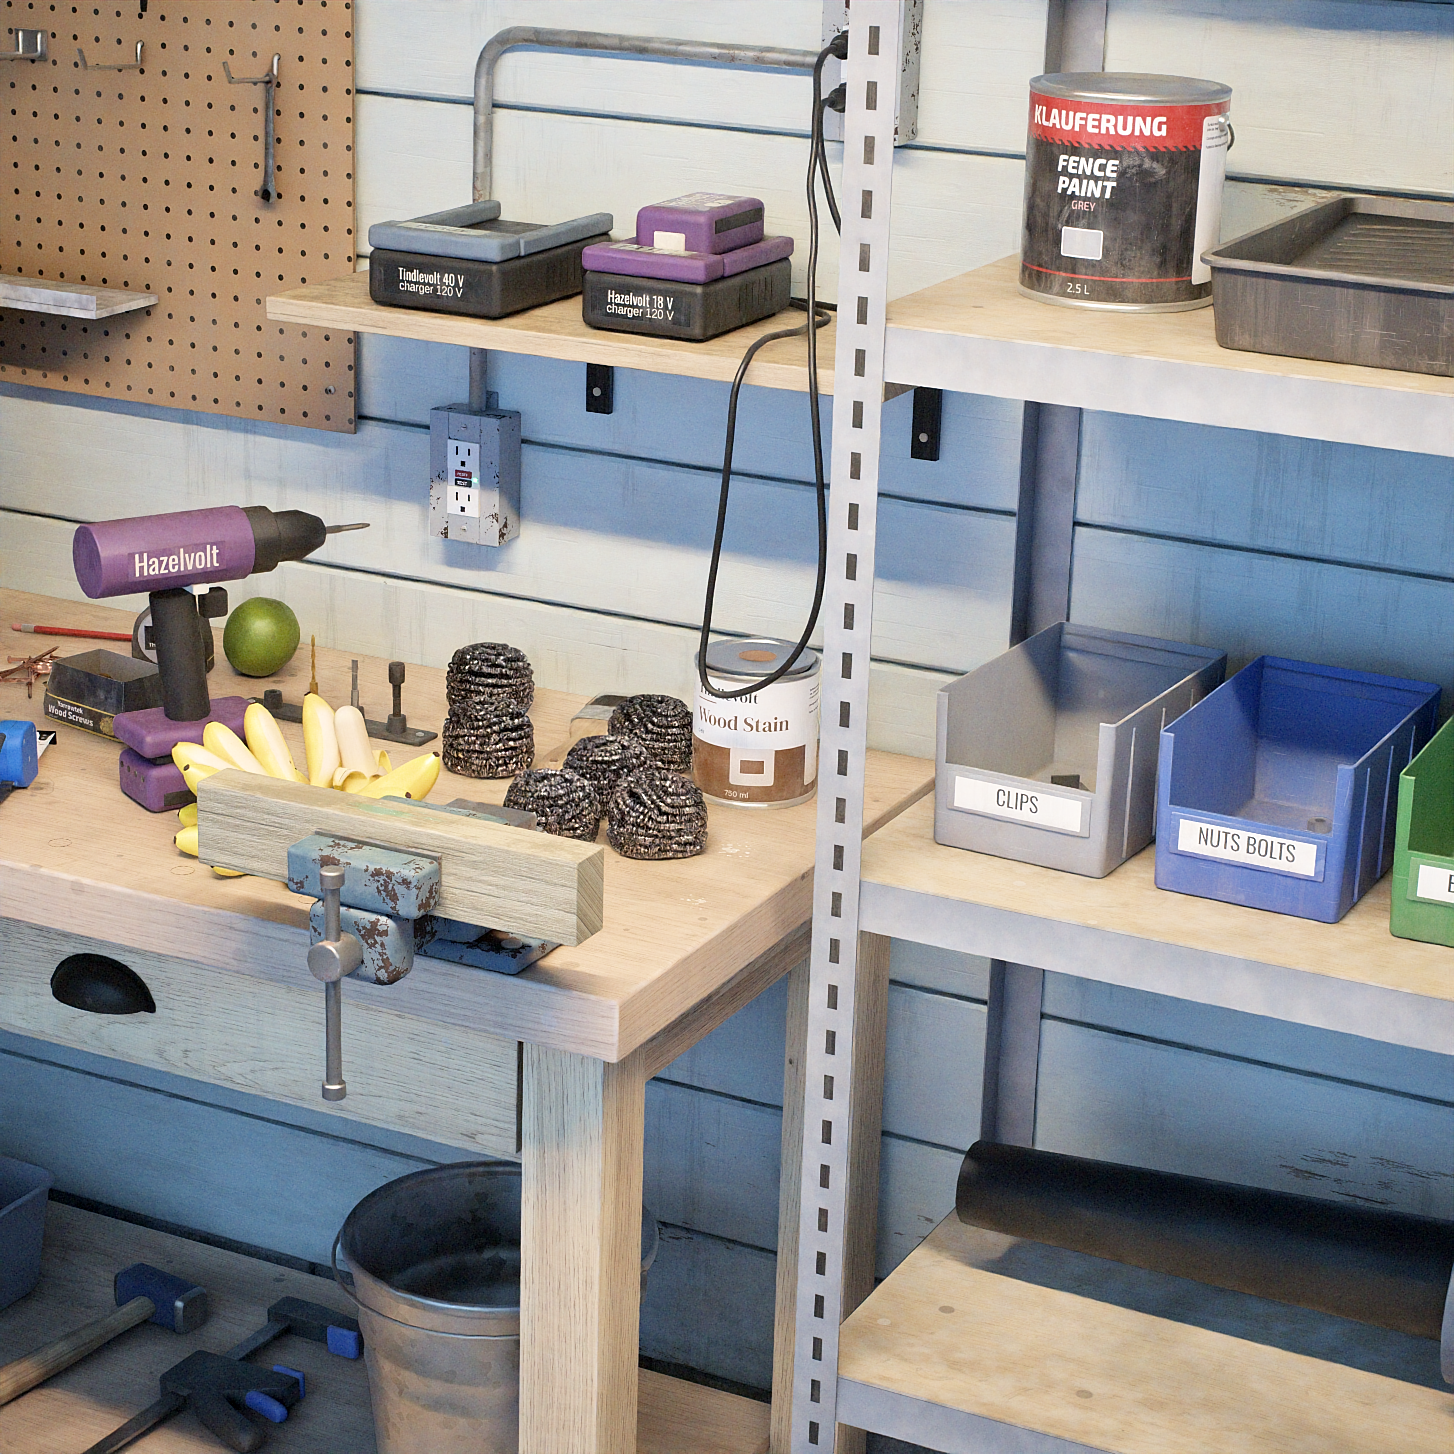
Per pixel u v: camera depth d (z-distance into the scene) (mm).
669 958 2394
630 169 2832
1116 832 2445
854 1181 2894
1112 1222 2611
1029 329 2293
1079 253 2358
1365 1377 2584
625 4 2791
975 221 2698
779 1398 2983
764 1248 3094
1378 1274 2510
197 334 3059
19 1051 3451
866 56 2246
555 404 2931
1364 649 2645
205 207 3016
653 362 2598
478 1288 2968
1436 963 2302
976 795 2470
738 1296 3108
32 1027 2655
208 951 2474
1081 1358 2600
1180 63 2582
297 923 2438
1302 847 2356
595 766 2655
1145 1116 2854
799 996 2854
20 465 3233
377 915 2260
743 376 2565
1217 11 2557
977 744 2546
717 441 2866
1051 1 2579
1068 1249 2660
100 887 2506
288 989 2521
